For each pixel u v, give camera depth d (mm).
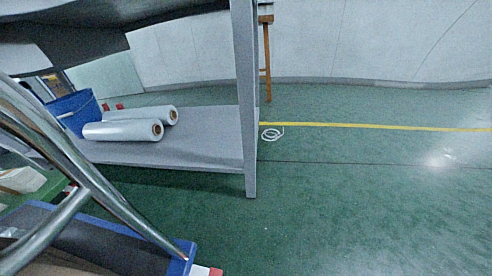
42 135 86
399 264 379
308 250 459
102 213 629
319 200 599
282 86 1831
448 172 607
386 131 924
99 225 393
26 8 271
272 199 629
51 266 123
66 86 1003
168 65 1961
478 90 1412
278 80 1895
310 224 527
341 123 1046
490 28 1193
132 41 1777
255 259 458
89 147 749
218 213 601
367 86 1699
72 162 107
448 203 496
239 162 546
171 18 660
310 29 1457
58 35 450
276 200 623
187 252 325
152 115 764
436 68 1406
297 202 605
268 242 496
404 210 503
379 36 1343
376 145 823
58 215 98
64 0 250
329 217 537
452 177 584
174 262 315
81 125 795
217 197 663
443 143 772
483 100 1199
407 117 1052
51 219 95
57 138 95
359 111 1177
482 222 441
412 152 742
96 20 488
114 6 403
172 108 803
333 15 1322
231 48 1726
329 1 1248
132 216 173
